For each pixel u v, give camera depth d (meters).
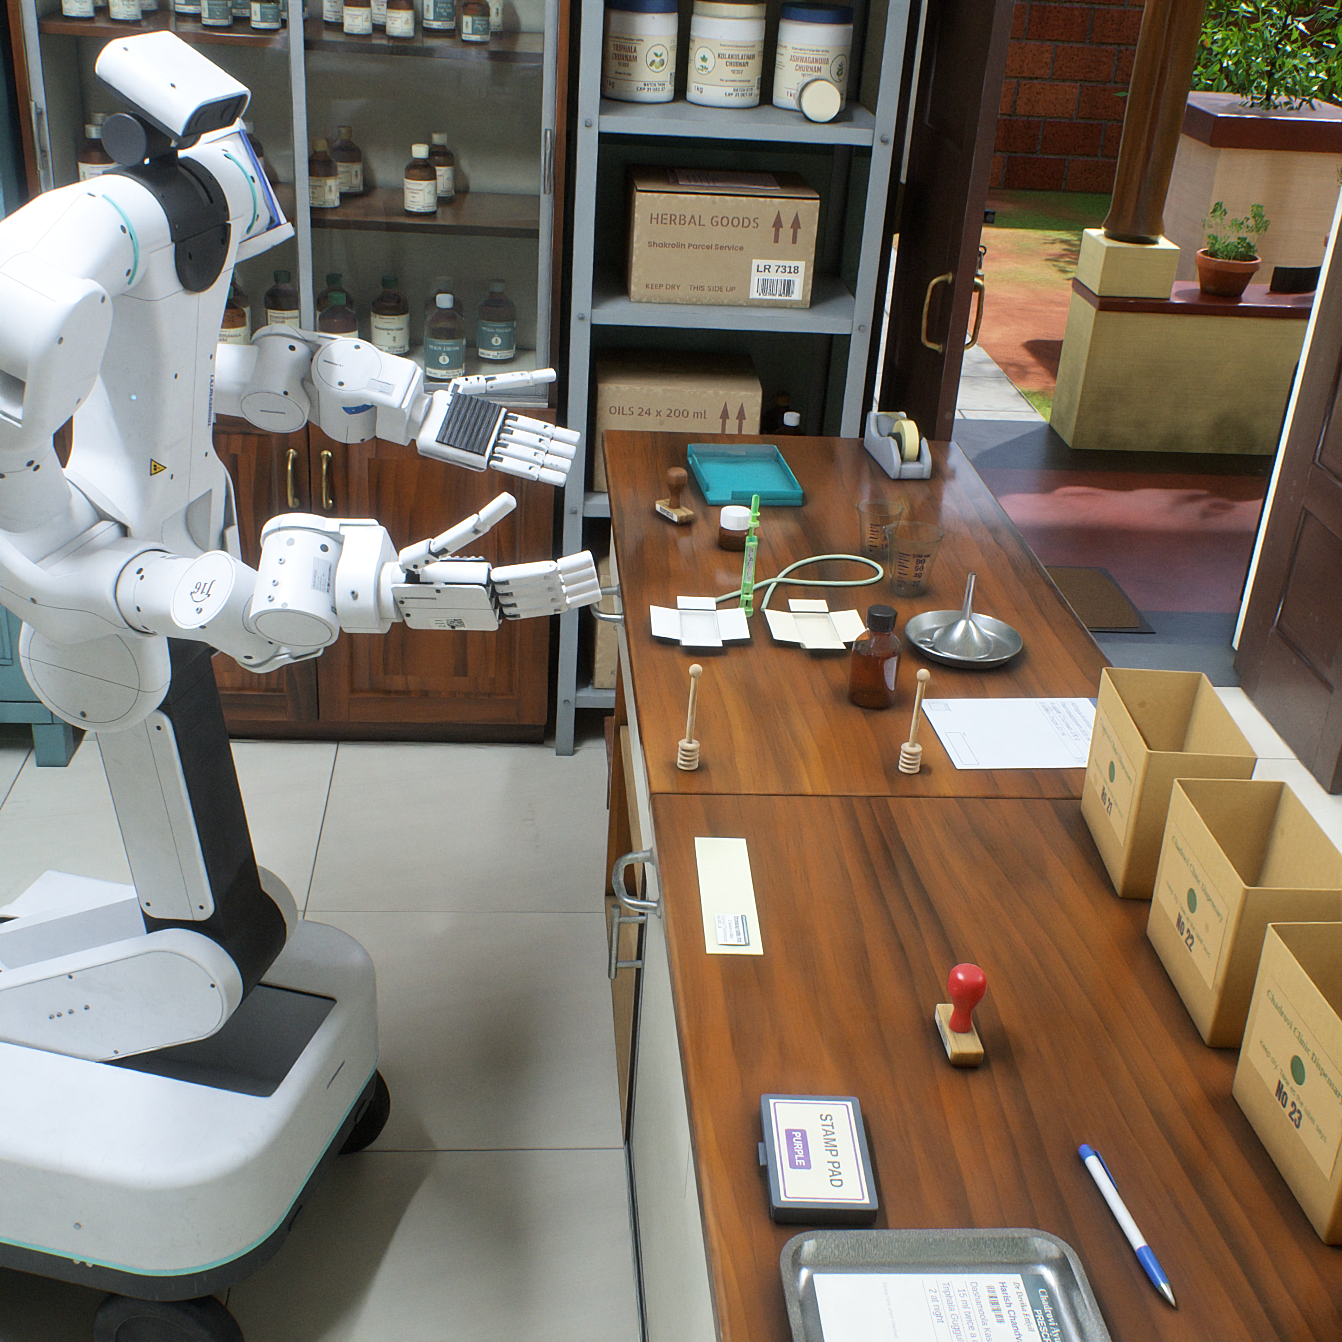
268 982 2.173
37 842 3.104
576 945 2.921
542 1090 2.583
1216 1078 1.272
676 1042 1.505
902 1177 1.156
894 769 1.665
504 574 1.422
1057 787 1.653
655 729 1.707
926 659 1.895
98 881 2.349
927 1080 1.248
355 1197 2.362
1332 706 3.548
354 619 1.443
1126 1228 1.117
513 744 3.543
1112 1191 1.144
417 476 3.190
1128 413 5.510
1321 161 6.515
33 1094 1.960
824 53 3.075
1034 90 9.478
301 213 2.980
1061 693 1.840
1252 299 5.425
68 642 1.624
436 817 3.266
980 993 1.253
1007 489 5.156
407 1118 2.510
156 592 1.520
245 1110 1.957
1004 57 2.832
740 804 1.586
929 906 1.453
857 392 3.204
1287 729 3.748
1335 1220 1.114
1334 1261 1.113
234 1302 2.186
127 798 1.891
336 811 3.263
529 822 3.271
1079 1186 1.159
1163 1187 1.164
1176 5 4.993
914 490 2.390
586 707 3.469
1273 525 3.909
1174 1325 1.056
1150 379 5.463
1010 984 1.361
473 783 3.389
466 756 3.484
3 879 2.993
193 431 1.742
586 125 2.941
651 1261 2.004
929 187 3.204
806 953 1.380
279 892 2.071
